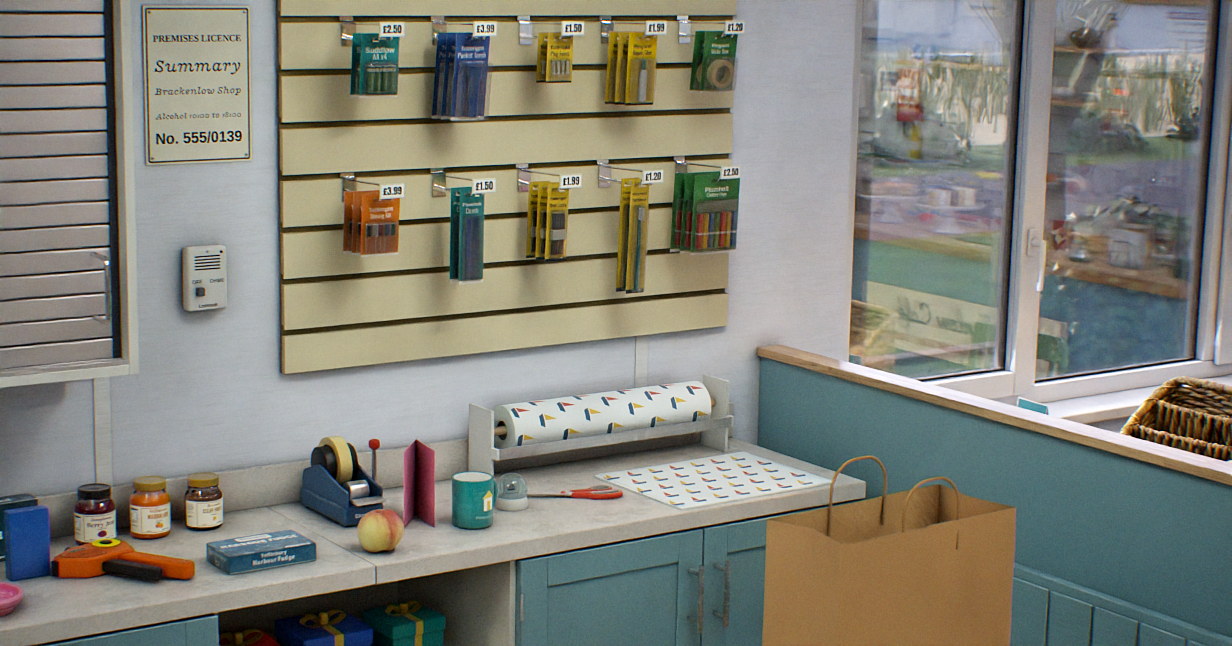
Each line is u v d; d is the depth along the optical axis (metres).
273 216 3.912
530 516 3.952
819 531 2.702
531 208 4.150
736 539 4.084
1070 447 3.890
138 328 3.792
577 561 3.867
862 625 2.577
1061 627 3.799
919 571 2.628
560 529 3.867
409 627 3.857
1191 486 3.657
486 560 3.751
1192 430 4.812
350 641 3.753
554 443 4.199
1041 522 3.970
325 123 3.935
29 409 3.698
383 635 3.873
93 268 3.508
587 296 4.335
